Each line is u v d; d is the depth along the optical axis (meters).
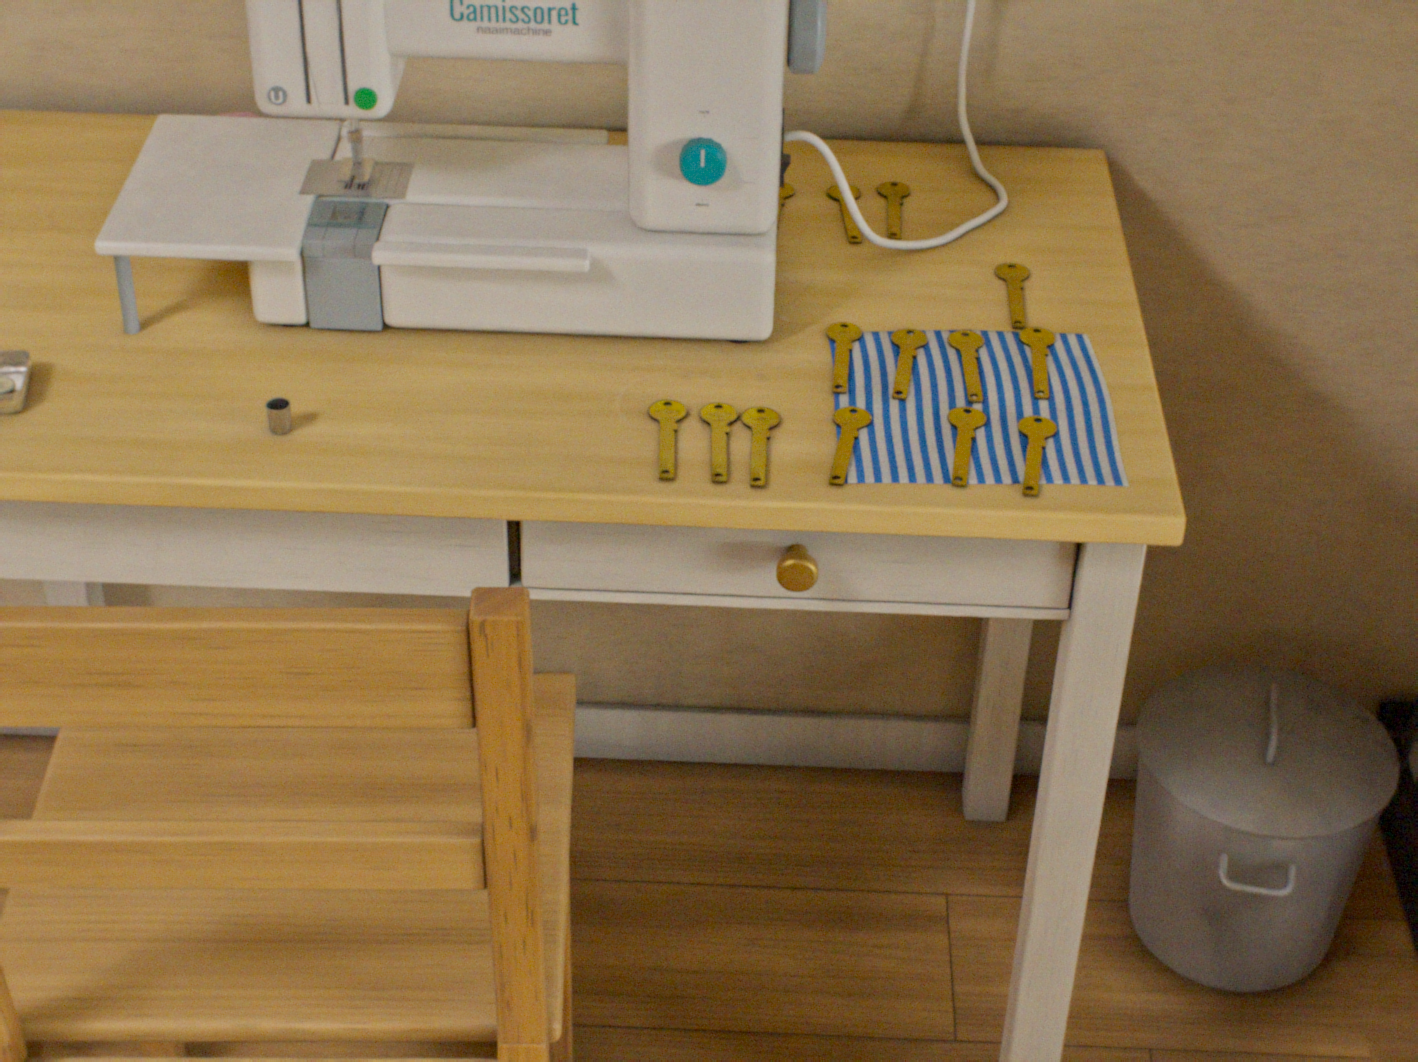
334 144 1.814
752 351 1.735
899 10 1.962
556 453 1.622
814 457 1.625
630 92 1.640
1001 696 2.299
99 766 1.764
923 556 1.651
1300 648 2.356
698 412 1.667
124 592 2.367
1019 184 1.957
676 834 2.376
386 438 1.632
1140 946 2.265
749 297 1.710
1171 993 2.216
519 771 1.339
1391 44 1.964
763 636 2.372
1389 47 1.966
